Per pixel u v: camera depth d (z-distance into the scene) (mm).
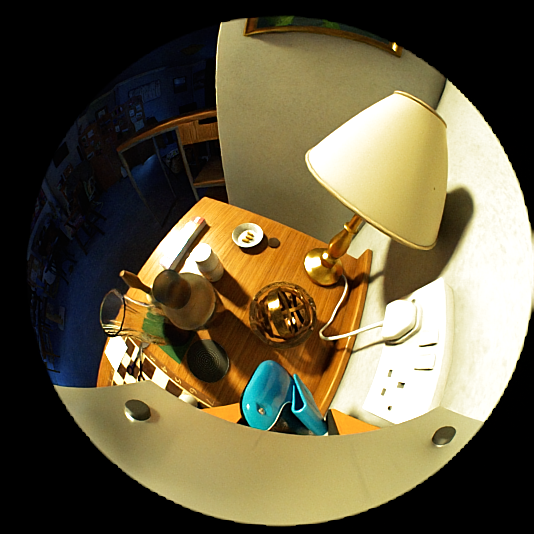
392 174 92
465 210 86
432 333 85
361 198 116
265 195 638
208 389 250
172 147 2303
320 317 349
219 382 261
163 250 378
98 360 578
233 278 368
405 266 215
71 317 587
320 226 659
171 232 407
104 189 1493
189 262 372
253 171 546
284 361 299
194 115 469
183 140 592
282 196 607
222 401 242
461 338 64
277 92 242
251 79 206
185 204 1441
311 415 51
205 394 243
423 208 95
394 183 95
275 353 305
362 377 191
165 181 1643
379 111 73
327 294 375
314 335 329
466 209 84
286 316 249
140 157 1953
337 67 118
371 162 98
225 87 235
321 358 307
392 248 280
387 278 262
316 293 374
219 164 1047
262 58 128
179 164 1530
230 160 529
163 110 1623
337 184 125
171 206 1394
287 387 70
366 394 156
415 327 109
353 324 289
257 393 53
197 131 565
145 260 1110
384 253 311
